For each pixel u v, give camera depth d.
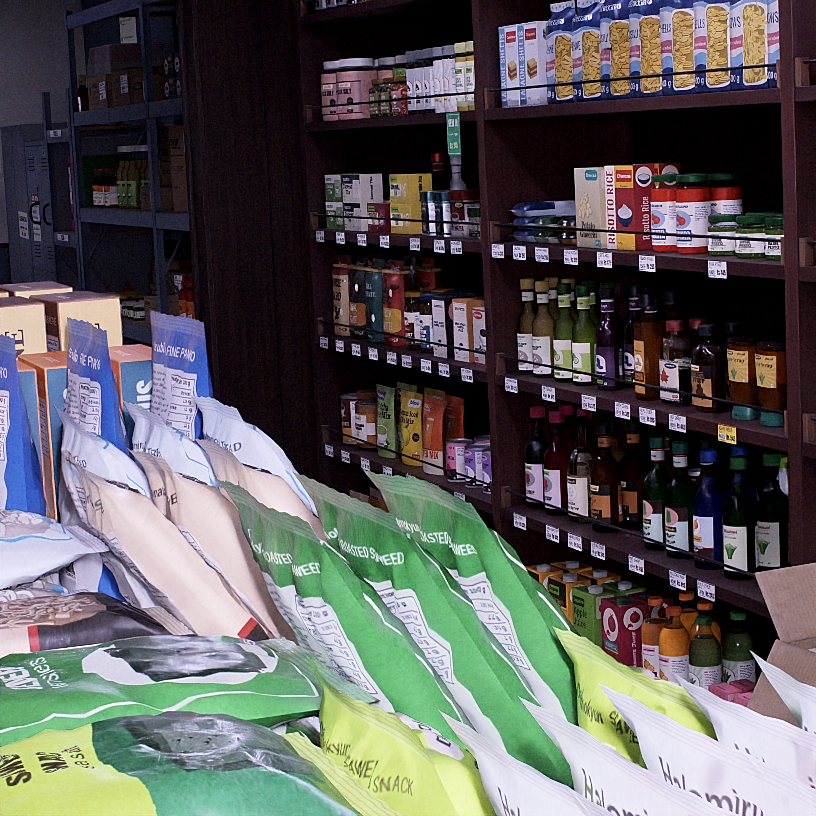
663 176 3.763
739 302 4.158
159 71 7.108
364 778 0.617
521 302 4.443
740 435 3.490
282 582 0.774
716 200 3.711
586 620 4.221
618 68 3.857
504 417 4.459
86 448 1.052
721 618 4.356
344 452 5.407
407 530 0.823
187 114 5.466
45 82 9.341
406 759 0.596
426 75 4.724
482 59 4.338
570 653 0.707
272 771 0.575
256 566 0.980
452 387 5.629
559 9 4.125
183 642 0.784
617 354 4.054
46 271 8.590
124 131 8.086
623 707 0.547
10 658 0.767
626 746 0.657
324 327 5.545
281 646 0.820
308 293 5.552
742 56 3.438
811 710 0.553
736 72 3.459
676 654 3.900
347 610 0.734
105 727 0.618
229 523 0.973
